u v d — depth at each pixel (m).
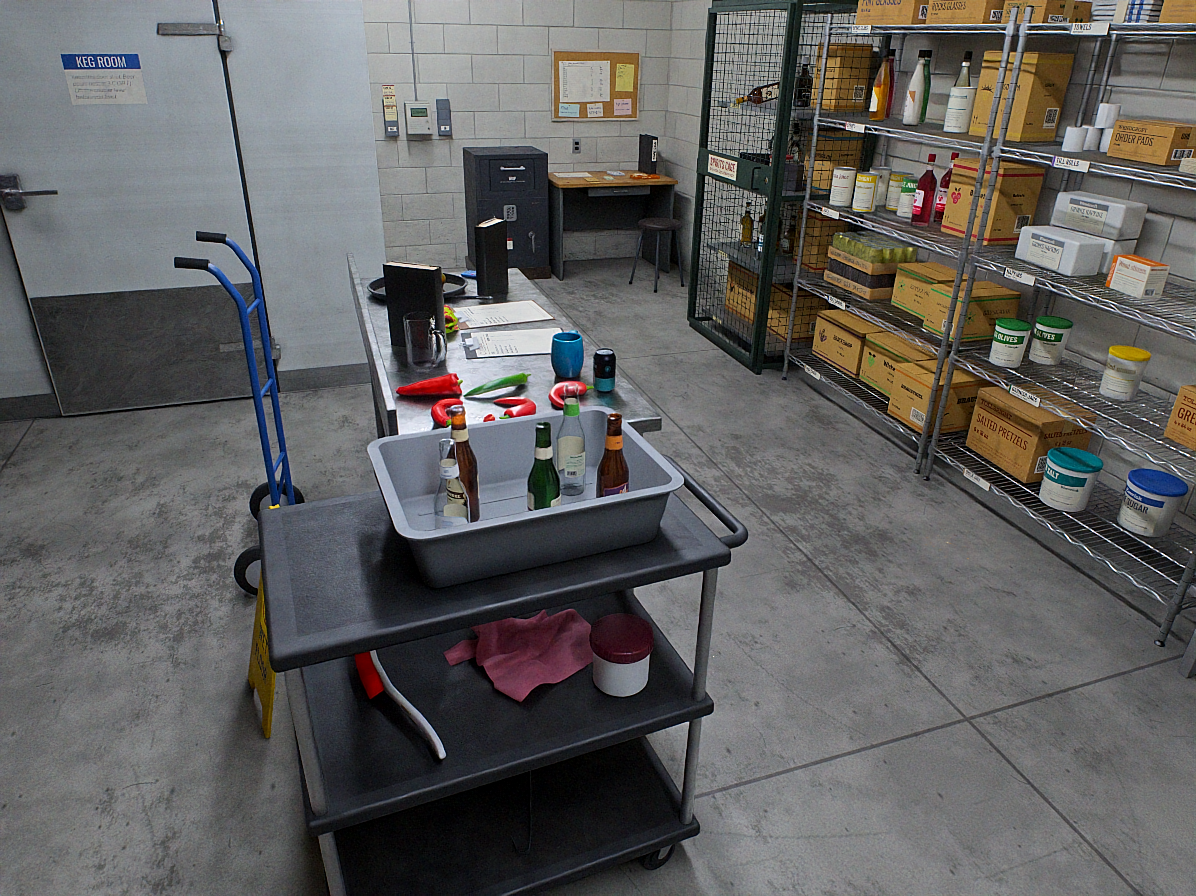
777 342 4.669
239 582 2.699
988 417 3.388
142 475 3.499
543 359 2.315
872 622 2.703
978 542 3.155
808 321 4.803
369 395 4.331
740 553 3.057
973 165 3.352
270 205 3.938
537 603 1.353
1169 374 2.966
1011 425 3.269
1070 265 2.886
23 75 3.353
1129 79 2.958
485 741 1.541
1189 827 1.993
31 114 3.420
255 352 4.155
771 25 5.150
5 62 3.314
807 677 2.461
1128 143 2.707
